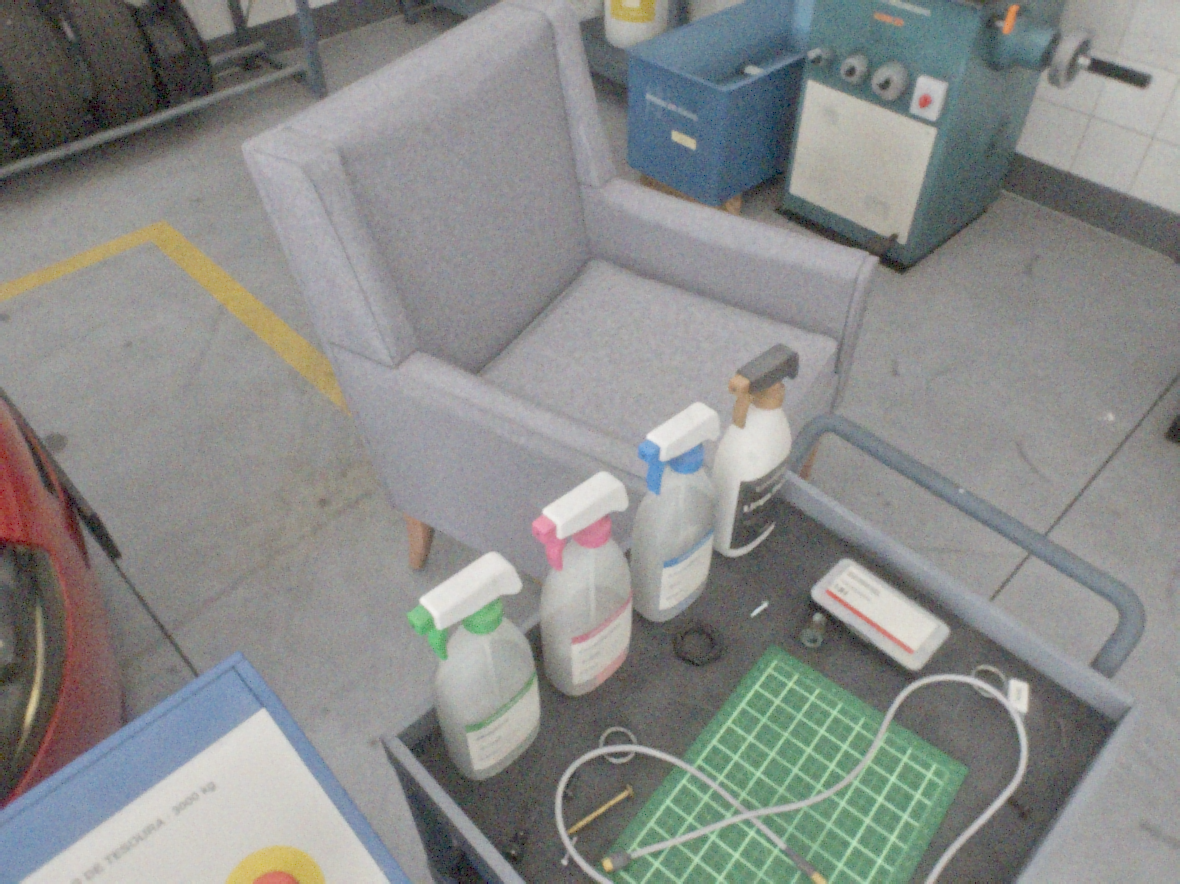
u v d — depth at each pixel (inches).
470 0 156.89
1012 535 38.31
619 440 56.10
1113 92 111.11
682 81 109.70
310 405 96.23
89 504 60.66
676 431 31.89
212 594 79.11
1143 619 35.58
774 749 34.38
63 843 23.92
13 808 24.57
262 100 147.89
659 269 79.04
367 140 56.42
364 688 72.73
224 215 122.95
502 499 63.41
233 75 154.77
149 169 131.89
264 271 113.63
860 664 37.09
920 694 36.13
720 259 74.96
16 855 23.69
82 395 97.31
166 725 26.33
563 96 73.19
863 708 35.58
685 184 118.23
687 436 32.12
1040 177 123.08
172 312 107.67
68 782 25.10
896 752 34.29
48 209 124.12
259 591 79.35
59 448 91.67
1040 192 124.13
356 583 79.99
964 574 80.76
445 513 69.08
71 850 23.84
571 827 32.40
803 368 69.79
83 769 25.43
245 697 26.98
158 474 89.17
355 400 65.85
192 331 105.11
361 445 92.04
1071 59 92.96
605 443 55.86
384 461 69.23
